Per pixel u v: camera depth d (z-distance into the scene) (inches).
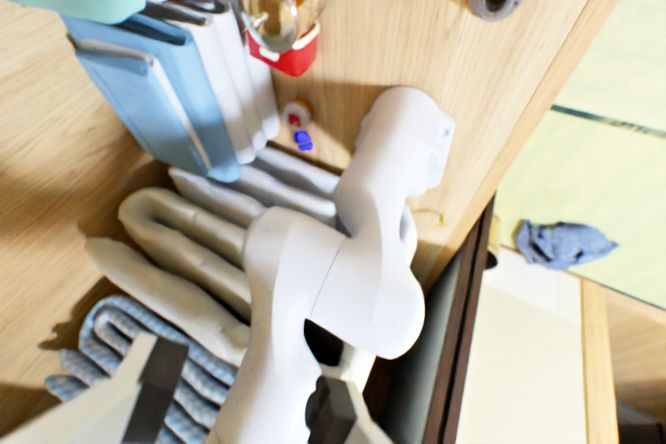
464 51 16.07
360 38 18.37
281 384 11.39
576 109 41.40
